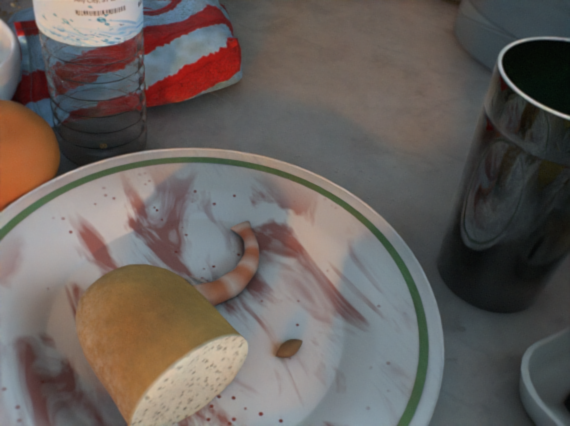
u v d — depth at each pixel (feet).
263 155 1.471
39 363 1.004
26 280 1.089
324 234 1.245
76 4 1.103
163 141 1.465
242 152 1.358
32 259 1.117
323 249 1.231
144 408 0.879
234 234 1.255
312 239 1.246
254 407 0.997
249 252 1.192
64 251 1.155
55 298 1.100
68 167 1.367
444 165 1.521
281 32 1.888
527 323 1.205
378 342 1.076
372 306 1.131
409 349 1.059
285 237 1.259
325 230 1.250
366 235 1.236
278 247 1.244
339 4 2.059
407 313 1.112
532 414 1.032
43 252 1.134
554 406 1.069
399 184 1.452
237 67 1.564
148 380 0.866
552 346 1.105
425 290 1.143
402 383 1.012
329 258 1.218
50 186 1.223
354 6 2.061
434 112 1.678
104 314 0.941
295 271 1.205
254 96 1.637
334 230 1.248
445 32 2.003
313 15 1.986
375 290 1.153
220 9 1.686
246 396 1.009
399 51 1.887
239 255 1.217
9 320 1.029
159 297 0.949
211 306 0.988
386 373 1.029
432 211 1.399
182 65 1.512
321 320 1.130
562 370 1.122
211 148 1.355
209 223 1.269
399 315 1.110
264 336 1.093
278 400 1.010
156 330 0.905
